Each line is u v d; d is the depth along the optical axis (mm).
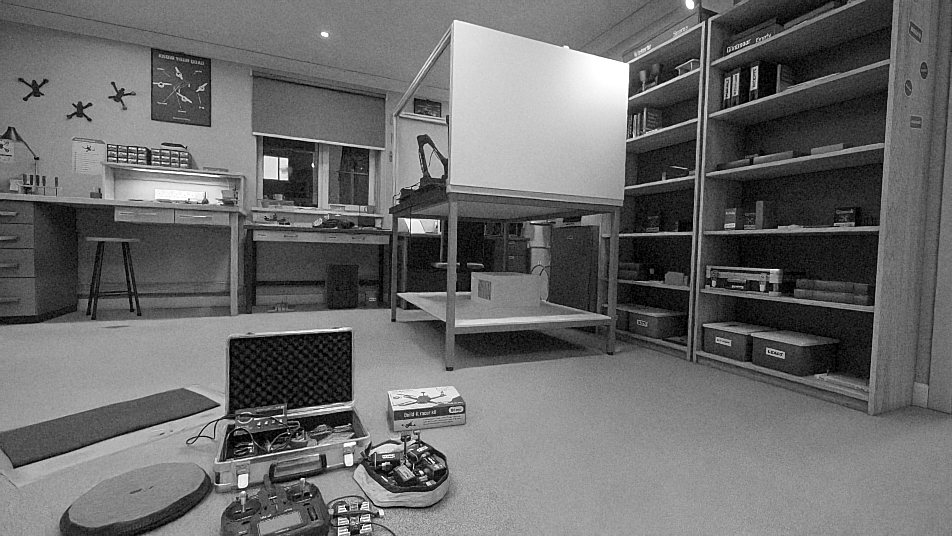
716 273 2230
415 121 3405
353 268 3985
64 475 1062
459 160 2005
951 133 1648
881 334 1606
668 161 2893
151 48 3611
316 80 4189
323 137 4224
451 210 2017
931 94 1690
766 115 2207
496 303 2695
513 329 2183
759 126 2332
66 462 1123
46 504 944
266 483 972
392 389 1768
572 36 3448
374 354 2331
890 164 1574
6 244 2811
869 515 984
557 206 2254
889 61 1581
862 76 1703
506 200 2132
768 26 2039
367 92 4348
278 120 4045
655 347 2595
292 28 3436
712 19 2237
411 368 2081
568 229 3284
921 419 1585
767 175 2207
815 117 2082
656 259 2981
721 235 2347
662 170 2939
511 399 1687
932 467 1219
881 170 1848
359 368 2058
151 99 3629
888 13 1731
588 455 1240
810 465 1214
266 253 4072
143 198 3646
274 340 1312
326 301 3948
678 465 1195
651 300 3020
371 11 3157
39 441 1217
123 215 3068
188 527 882
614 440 1343
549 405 1632
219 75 3840
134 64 3576
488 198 2091
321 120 4209
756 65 2120
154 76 3633
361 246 4451
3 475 1055
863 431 1462
